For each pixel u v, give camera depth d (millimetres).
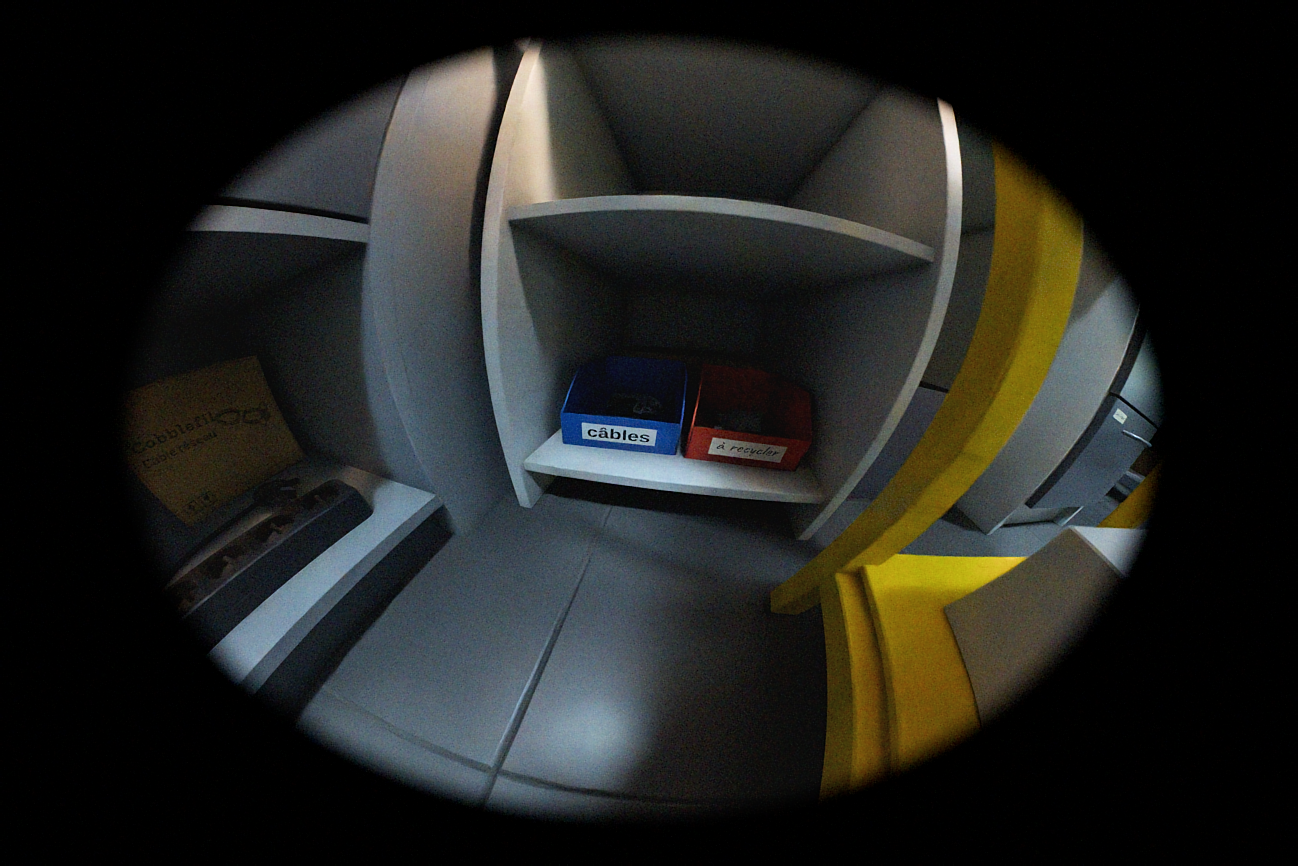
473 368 260
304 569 111
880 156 112
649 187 438
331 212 65
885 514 119
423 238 138
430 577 215
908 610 90
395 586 191
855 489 390
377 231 101
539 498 375
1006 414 64
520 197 159
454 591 206
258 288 105
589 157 213
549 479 403
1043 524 249
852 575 137
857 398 252
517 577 240
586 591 234
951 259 111
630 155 297
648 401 475
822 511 278
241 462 152
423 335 184
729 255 256
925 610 87
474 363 259
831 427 300
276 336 157
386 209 95
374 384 168
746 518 359
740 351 673
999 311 56
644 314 656
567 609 210
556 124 125
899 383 188
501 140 104
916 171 87
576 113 132
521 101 75
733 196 435
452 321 210
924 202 102
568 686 131
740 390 504
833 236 142
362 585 154
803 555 286
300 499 143
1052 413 185
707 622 202
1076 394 142
